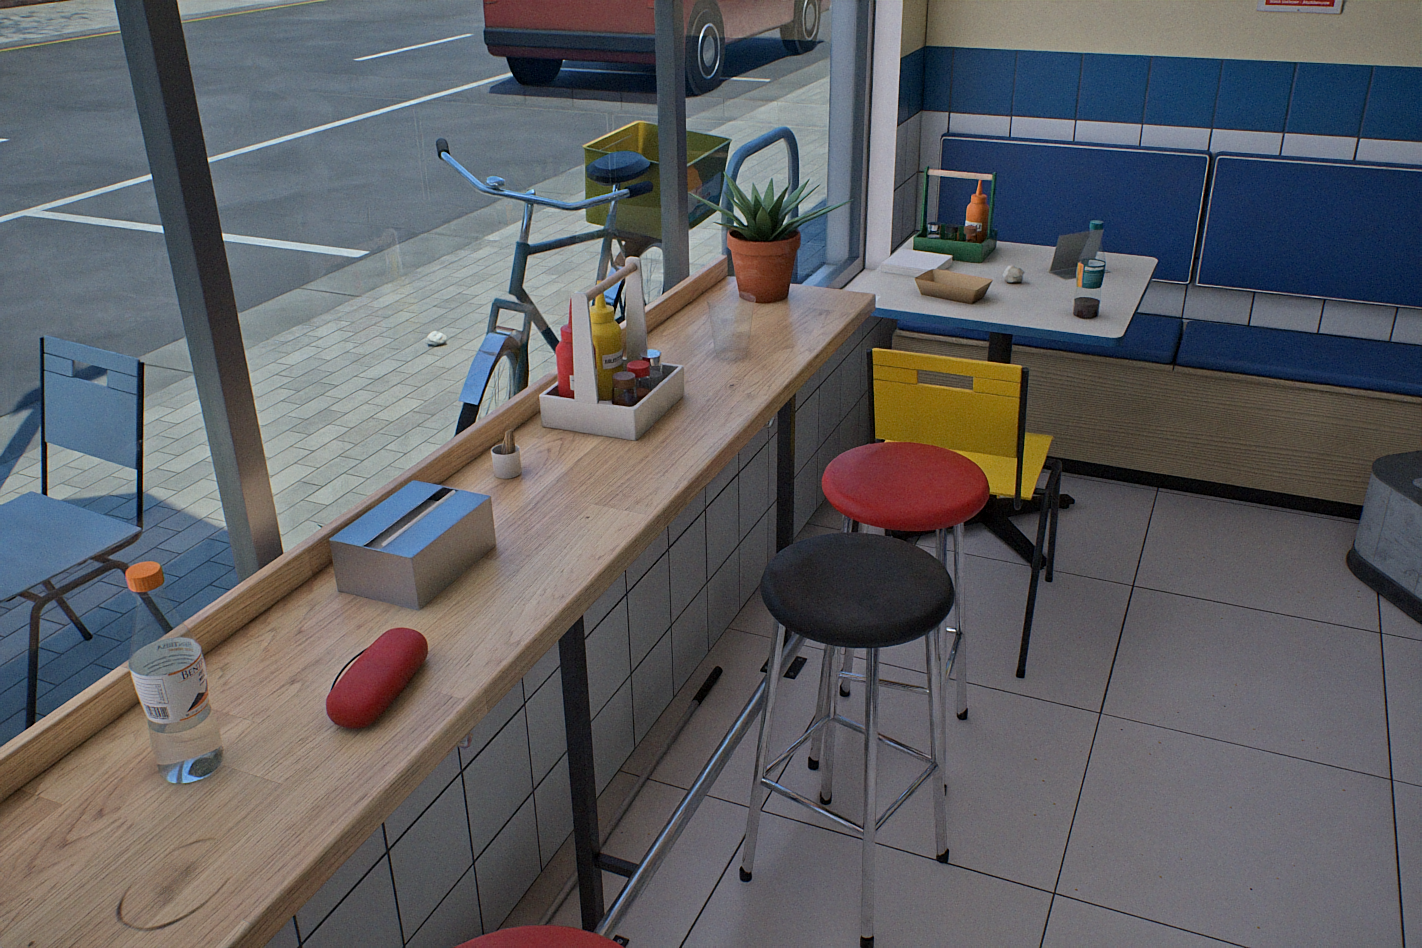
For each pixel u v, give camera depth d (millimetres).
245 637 1492
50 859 1164
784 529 2867
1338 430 3565
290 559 1569
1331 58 3594
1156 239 3936
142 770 1276
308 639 1485
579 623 1948
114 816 1215
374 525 1581
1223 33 3677
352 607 1547
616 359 2084
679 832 2186
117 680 1344
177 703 1213
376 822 1242
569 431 2011
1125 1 3745
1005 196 4068
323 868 1174
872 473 2483
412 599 1535
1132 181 3893
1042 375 3848
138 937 1078
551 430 2015
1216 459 3740
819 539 2259
